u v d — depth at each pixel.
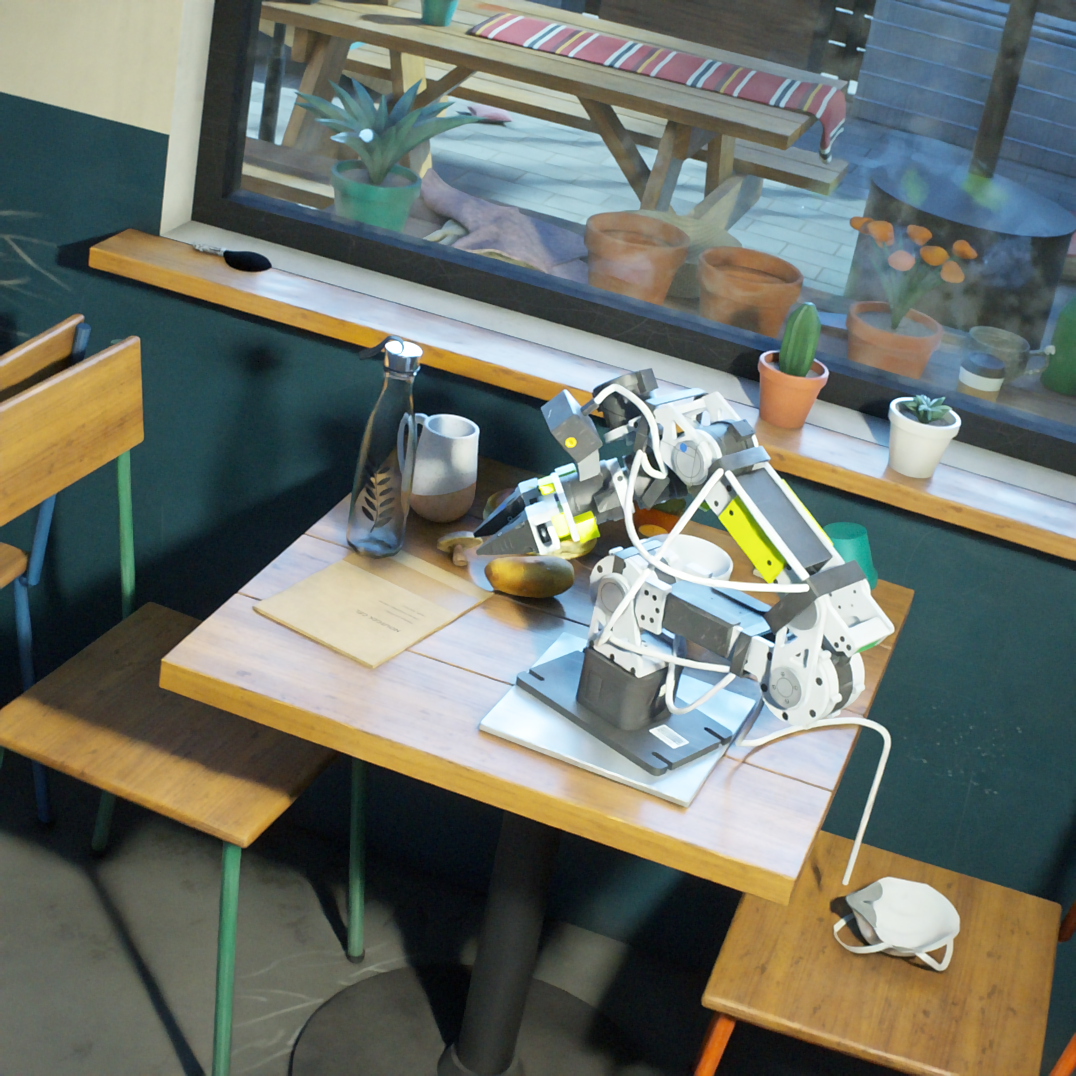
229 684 2.035
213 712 2.501
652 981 2.886
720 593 1.981
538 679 2.119
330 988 2.755
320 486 2.822
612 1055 2.688
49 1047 2.549
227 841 2.295
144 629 2.650
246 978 2.742
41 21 2.680
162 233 2.756
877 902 2.315
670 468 1.944
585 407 1.953
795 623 1.844
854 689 1.879
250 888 2.924
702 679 2.203
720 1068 2.737
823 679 1.847
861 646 1.822
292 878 2.962
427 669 2.125
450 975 2.787
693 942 2.913
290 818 3.084
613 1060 2.679
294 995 2.728
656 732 2.052
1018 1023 2.202
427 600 2.250
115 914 2.815
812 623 1.829
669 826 1.937
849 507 2.556
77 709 2.454
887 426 2.567
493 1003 2.493
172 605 2.998
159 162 2.705
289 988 2.740
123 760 2.374
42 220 2.808
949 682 2.605
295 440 2.806
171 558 2.964
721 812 1.974
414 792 2.980
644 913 2.923
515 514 2.025
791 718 1.886
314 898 2.929
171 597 2.993
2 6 2.692
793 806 2.005
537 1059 2.640
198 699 2.056
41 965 2.689
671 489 1.967
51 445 2.405
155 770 2.367
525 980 2.490
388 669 2.111
